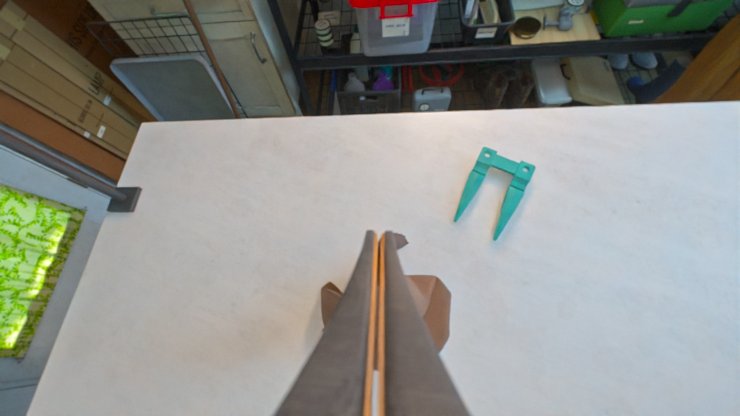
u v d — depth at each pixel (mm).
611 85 1518
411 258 551
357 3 1017
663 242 518
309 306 536
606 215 546
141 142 728
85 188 1537
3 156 1211
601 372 455
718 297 478
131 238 627
